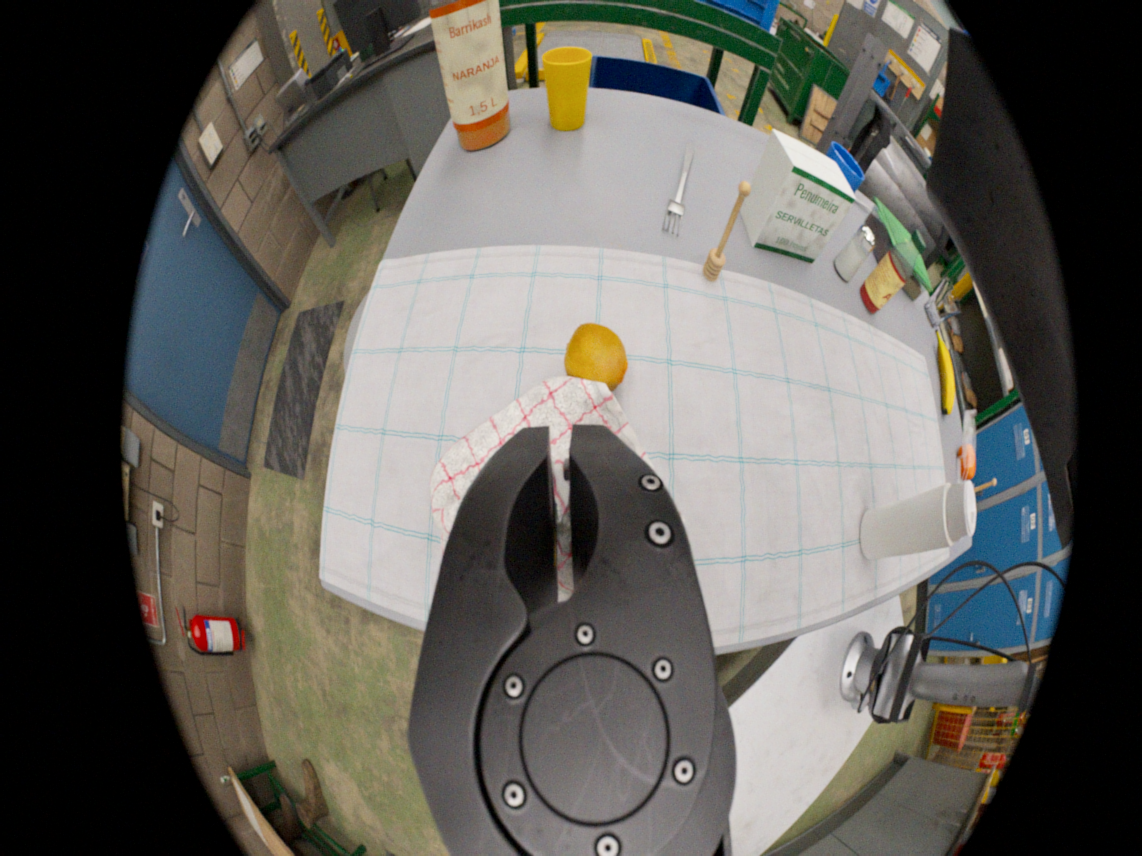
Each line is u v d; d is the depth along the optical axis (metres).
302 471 0.915
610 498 0.085
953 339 0.812
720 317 0.308
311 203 0.922
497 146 0.366
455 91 0.272
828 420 0.291
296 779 0.494
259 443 0.914
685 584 0.065
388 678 0.786
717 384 0.289
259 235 0.711
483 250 0.312
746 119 0.791
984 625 0.363
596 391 0.237
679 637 0.056
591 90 0.422
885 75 0.843
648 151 0.376
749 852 0.256
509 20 0.546
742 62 2.211
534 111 0.395
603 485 0.090
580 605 0.061
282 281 1.002
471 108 0.299
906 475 0.285
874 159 0.761
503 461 0.100
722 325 0.306
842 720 0.314
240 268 0.652
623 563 0.069
